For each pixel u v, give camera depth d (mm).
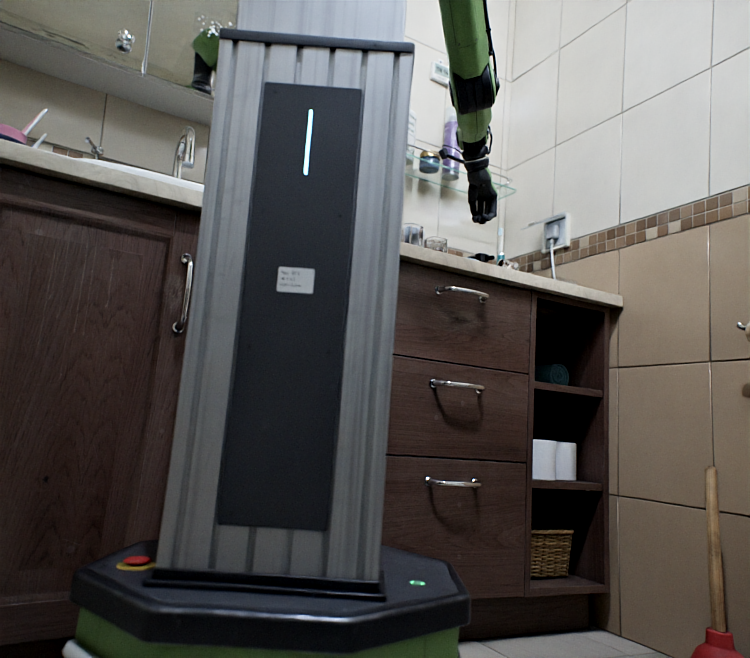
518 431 1506
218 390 775
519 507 1482
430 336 1409
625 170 1770
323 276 796
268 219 809
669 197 1635
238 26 871
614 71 1864
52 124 1515
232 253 804
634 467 1609
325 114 832
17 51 1443
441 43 2138
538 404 1867
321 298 792
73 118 1539
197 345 784
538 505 1813
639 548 1569
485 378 1474
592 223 1845
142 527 1074
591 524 1645
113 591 720
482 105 1316
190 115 1651
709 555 1308
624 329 1693
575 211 1911
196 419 774
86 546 1032
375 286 797
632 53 1816
